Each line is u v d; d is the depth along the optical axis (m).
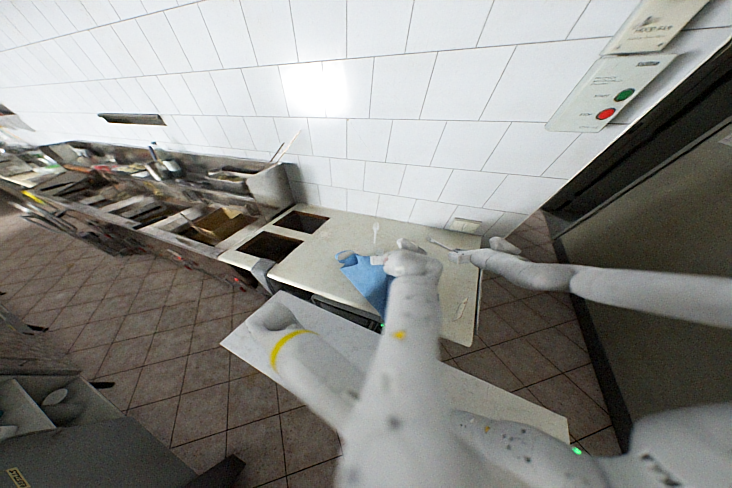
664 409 0.940
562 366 1.298
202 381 1.309
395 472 0.113
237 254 1.029
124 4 0.818
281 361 0.277
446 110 0.693
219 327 1.597
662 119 1.785
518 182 0.788
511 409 0.540
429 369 0.163
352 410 0.212
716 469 0.171
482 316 1.585
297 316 0.777
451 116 0.701
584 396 1.175
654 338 1.084
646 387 1.028
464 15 0.521
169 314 1.706
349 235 1.119
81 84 1.314
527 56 0.535
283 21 0.670
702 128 1.742
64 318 1.714
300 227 1.635
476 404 0.550
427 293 0.263
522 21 0.496
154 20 0.823
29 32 1.129
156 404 1.223
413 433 0.125
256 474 0.988
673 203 1.293
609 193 2.359
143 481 0.720
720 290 0.190
